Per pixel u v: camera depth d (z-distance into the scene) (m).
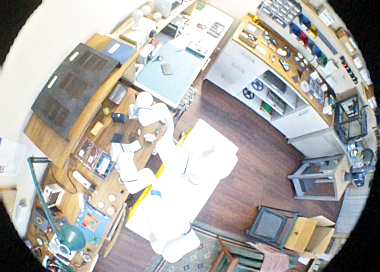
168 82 1.312
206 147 1.374
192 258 1.753
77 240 0.544
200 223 1.870
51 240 0.850
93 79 0.670
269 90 1.995
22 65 0.407
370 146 1.674
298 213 1.324
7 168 0.510
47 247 0.814
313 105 1.477
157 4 0.911
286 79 1.440
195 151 1.348
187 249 0.628
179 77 1.341
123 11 0.871
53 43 0.524
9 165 0.526
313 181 2.097
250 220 2.015
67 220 0.934
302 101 1.675
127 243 1.639
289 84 1.500
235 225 1.959
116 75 0.763
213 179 1.337
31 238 0.781
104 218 1.017
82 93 0.648
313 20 1.079
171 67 1.343
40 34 0.409
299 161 2.385
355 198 2.235
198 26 1.494
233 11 1.584
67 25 0.532
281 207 2.158
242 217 2.000
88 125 1.109
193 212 1.253
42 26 0.390
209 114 2.158
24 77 0.455
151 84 1.279
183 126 2.055
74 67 0.657
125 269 1.543
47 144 0.625
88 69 0.735
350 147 1.512
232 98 2.283
